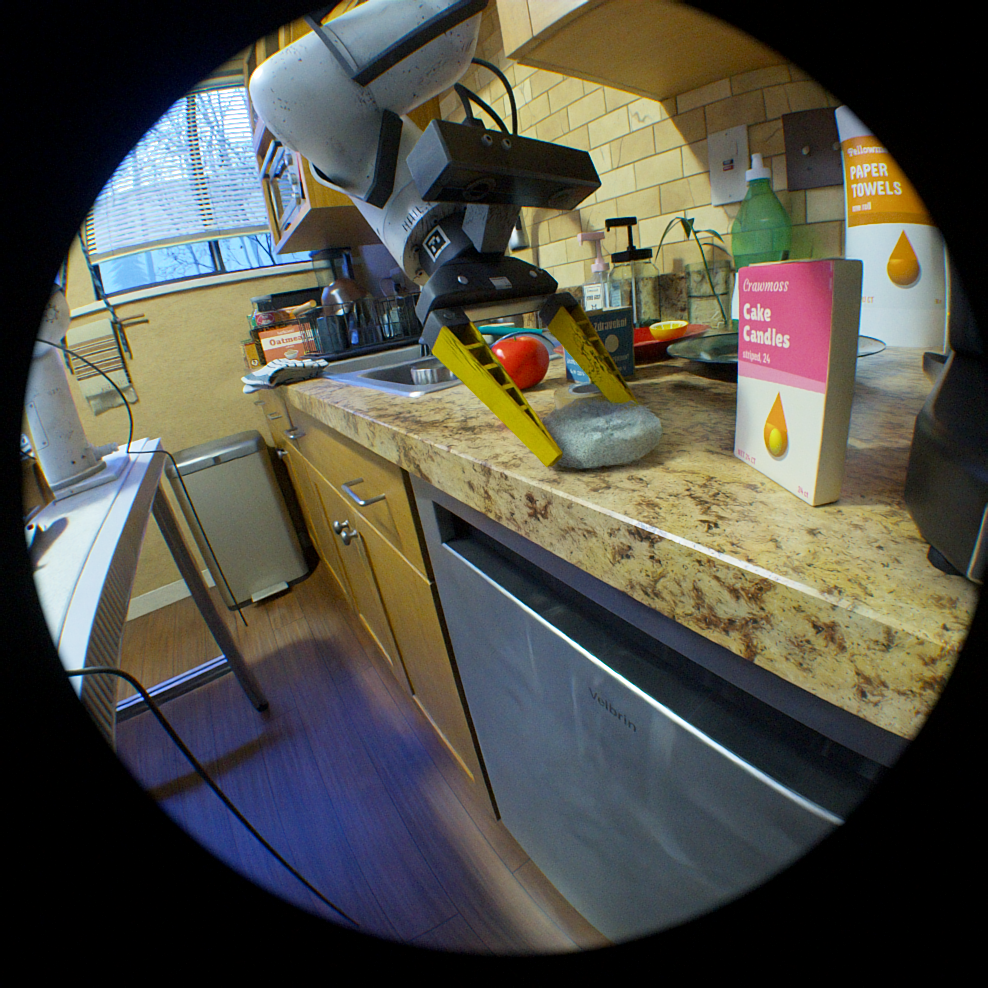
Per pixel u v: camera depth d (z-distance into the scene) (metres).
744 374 0.198
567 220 0.929
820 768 0.191
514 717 0.468
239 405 1.823
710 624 0.158
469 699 0.599
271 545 1.722
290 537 1.766
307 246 1.481
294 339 1.516
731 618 0.149
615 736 0.302
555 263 1.004
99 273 1.422
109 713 0.224
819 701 0.159
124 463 0.685
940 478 0.111
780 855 0.196
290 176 1.110
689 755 0.239
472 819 0.854
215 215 1.590
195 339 1.662
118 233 1.384
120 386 1.490
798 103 0.503
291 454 1.418
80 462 0.608
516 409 0.224
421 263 0.282
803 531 0.149
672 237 0.750
